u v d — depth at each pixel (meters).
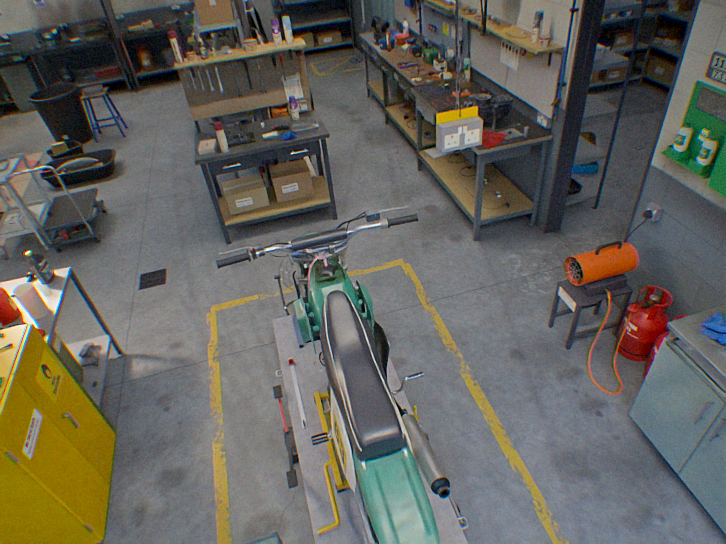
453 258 4.190
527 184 4.422
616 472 2.655
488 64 4.494
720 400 2.121
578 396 3.046
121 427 3.163
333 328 1.860
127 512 2.721
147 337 3.779
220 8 4.005
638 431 2.827
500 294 3.804
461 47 4.852
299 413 2.897
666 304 2.907
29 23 7.900
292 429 2.944
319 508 2.453
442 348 3.442
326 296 1.969
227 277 4.260
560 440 2.832
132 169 6.078
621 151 5.357
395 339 3.545
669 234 2.936
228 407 3.215
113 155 5.997
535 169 4.229
